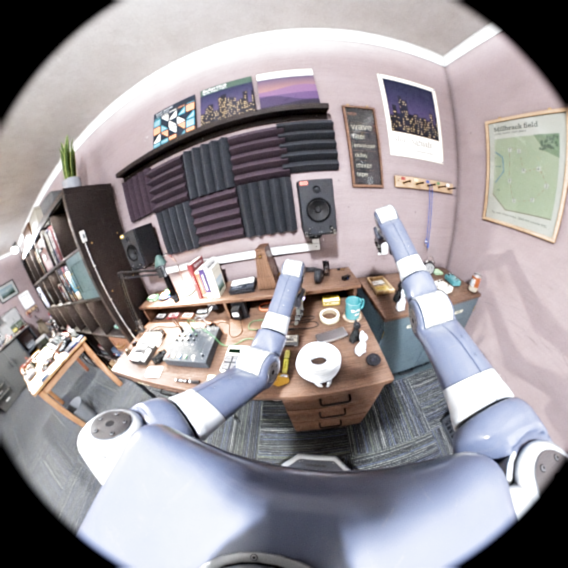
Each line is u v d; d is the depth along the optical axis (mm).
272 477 60
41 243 477
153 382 574
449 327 210
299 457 598
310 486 52
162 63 326
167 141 604
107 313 930
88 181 668
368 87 515
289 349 731
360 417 755
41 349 608
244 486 51
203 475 54
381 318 768
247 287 920
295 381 582
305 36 345
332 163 740
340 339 735
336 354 603
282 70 491
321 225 722
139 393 1135
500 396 72
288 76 506
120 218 862
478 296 665
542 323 251
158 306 933
